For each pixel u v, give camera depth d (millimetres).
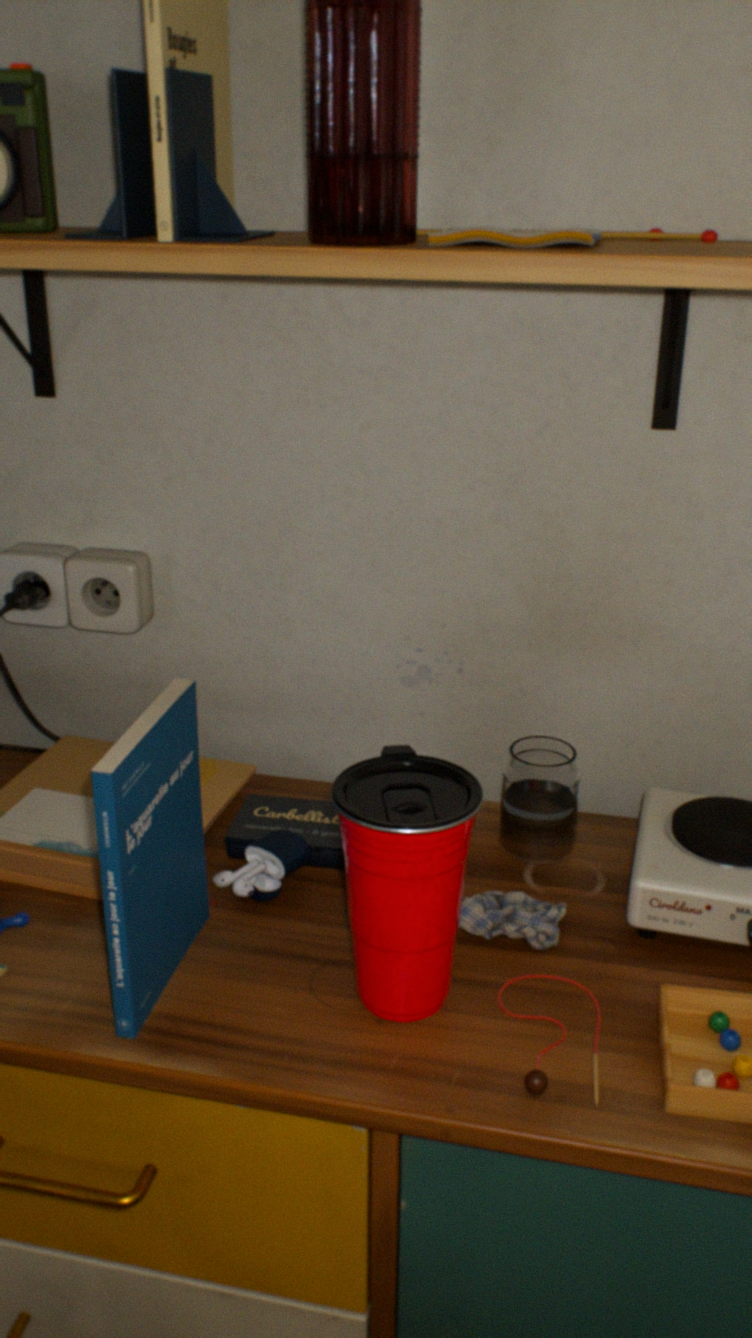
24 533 1179
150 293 1058
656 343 979
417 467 1064
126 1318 928
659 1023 844
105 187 1031
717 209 931
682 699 1091
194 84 886
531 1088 785
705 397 986
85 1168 874
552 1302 828
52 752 1185
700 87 902
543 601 1085
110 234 905
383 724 1170
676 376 979
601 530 1048
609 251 818
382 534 1095
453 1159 799
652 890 920
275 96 972
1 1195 906
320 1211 837
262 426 1081
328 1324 879
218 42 933
